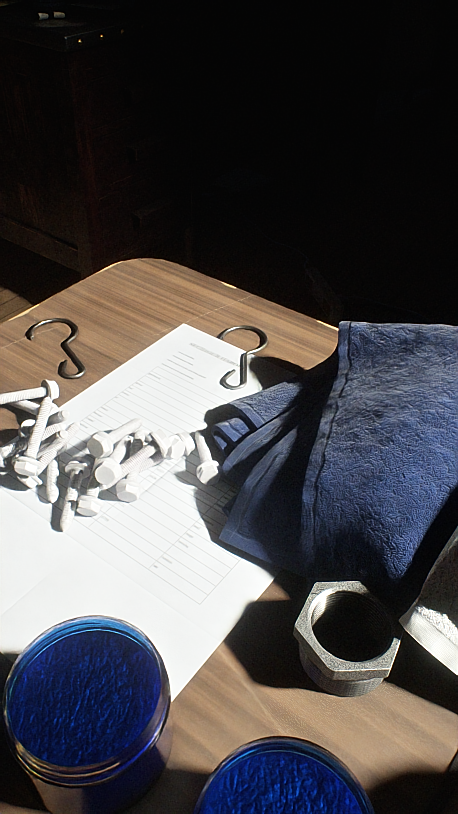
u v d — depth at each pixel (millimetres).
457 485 360
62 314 599
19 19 1385
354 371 464
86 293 627
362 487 370
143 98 1521
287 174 2768
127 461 428
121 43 1447
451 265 2214
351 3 2118
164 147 1642
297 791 268
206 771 312
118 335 577
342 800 266
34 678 301
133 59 1492
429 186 2710
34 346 562
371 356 466
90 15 1428
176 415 499
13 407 502
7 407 502
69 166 1509
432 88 3769
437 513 355
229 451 453
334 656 326
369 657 357
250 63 1844
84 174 1507
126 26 1407
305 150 2323
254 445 441
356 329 486
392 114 3400
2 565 394
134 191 1666
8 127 1590
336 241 2324
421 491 360
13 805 299
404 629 357
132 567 396
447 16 3016
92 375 534
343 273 2156
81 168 1493
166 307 613
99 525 419
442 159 2942
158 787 306
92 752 278
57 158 1541
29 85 1474
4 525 417
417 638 327
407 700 340
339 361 481
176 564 398
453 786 308
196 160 1806
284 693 341
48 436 440
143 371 539
